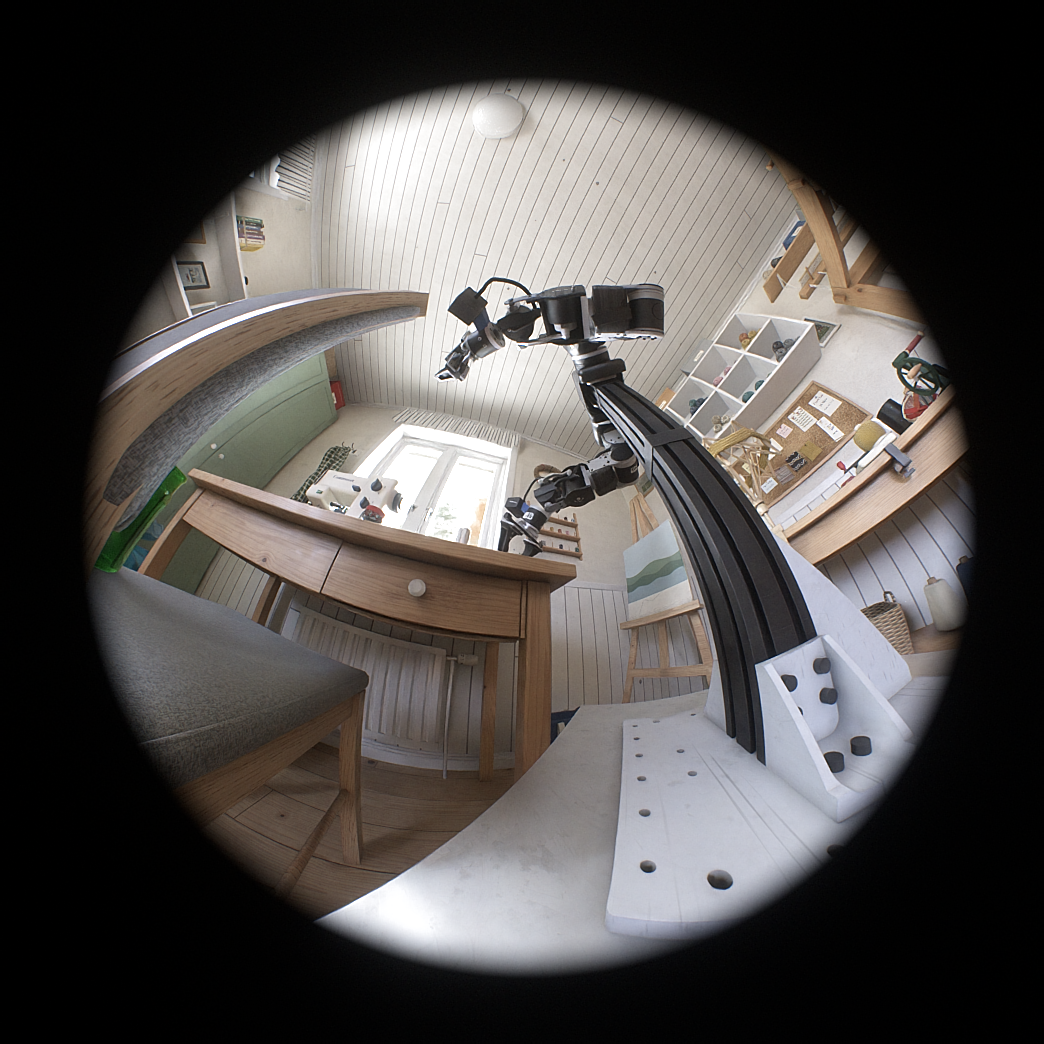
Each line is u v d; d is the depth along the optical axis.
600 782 0.061
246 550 0.144
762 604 0.067
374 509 0.333
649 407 0.235
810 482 0.338
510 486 1.341
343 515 0.249
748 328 0.409
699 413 0.877
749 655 0.059
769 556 0.080
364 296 0.058
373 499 0.481
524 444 1.776
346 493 0.483
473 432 1.463
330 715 0.117
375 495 0.490
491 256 0.529
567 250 0.487
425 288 0.656
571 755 0.102
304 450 0.839
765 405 0.480
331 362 0.781
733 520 0.105
